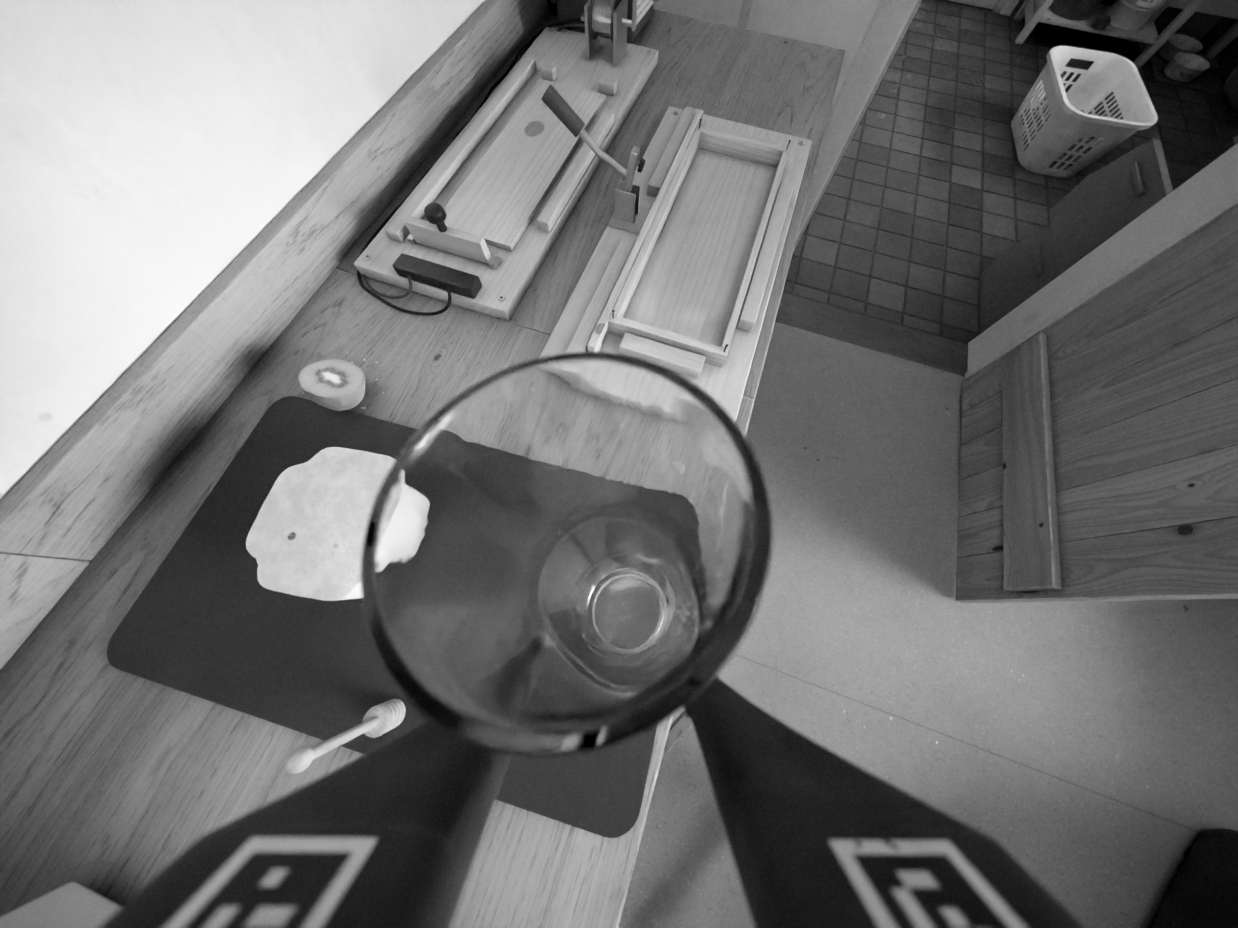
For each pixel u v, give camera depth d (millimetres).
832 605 1208
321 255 469
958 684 1137
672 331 446
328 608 345
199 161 356
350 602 347
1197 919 894
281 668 328
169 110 328
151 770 304
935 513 1322
